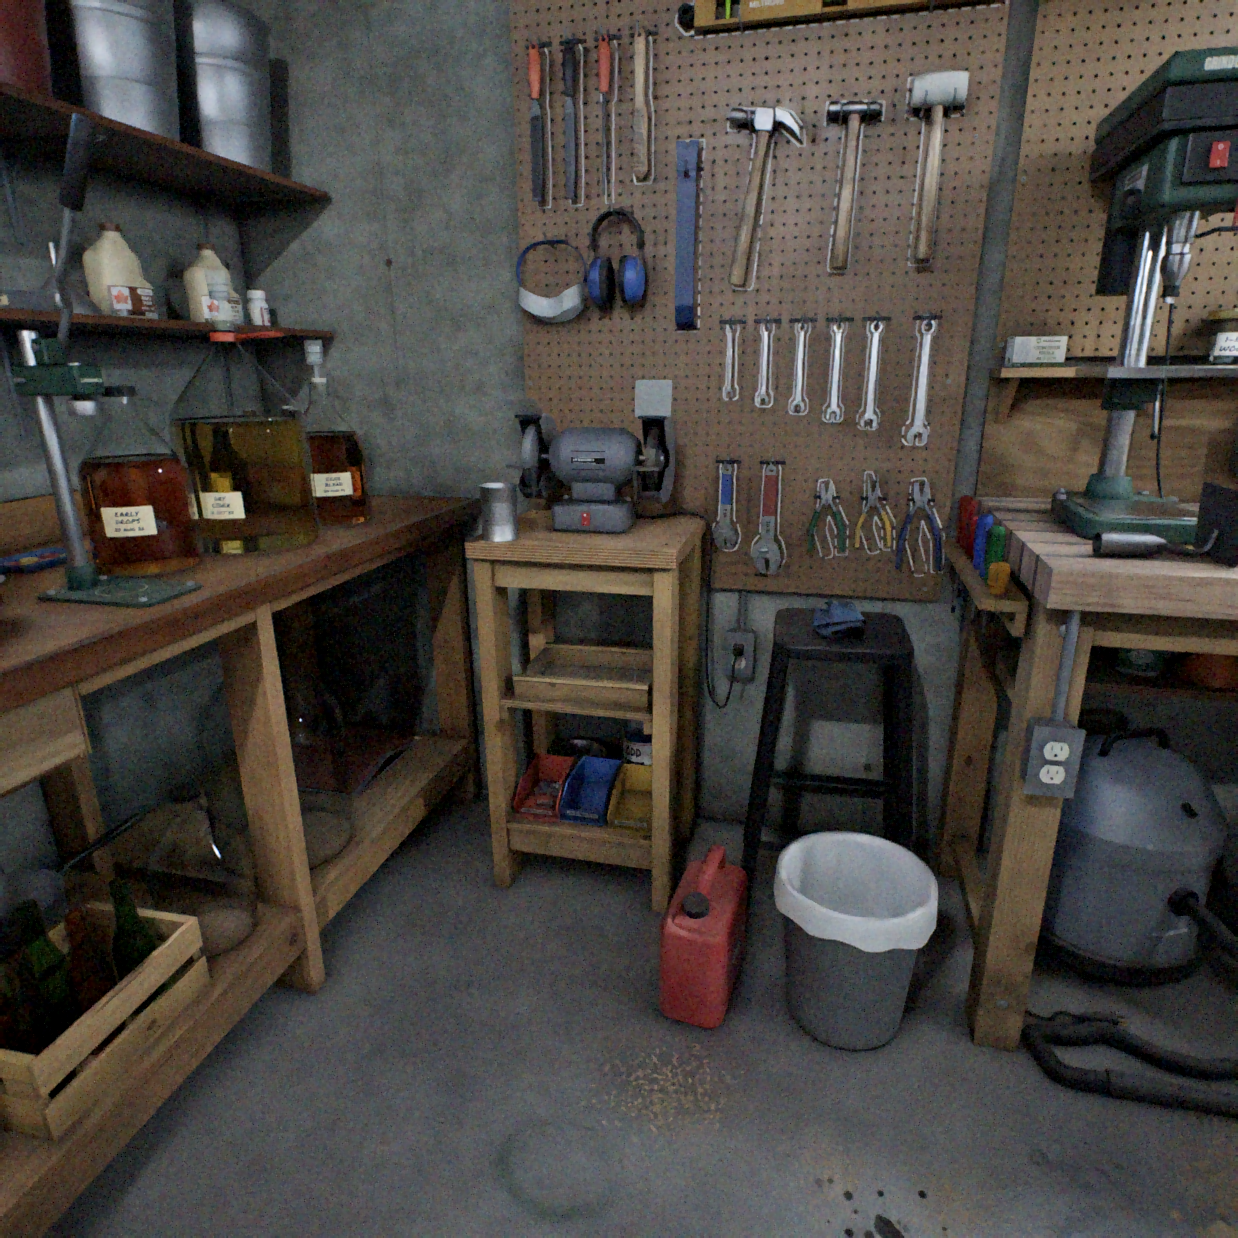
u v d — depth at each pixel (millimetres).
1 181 1443
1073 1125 1296
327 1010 1542
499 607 1717
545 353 1893
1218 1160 1237
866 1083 1375
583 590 1634
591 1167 1234
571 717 2200
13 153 1433
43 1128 1059
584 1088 1370
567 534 1696
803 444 1810
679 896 1532
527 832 1850
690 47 1632
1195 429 1616
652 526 1774
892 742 1897
